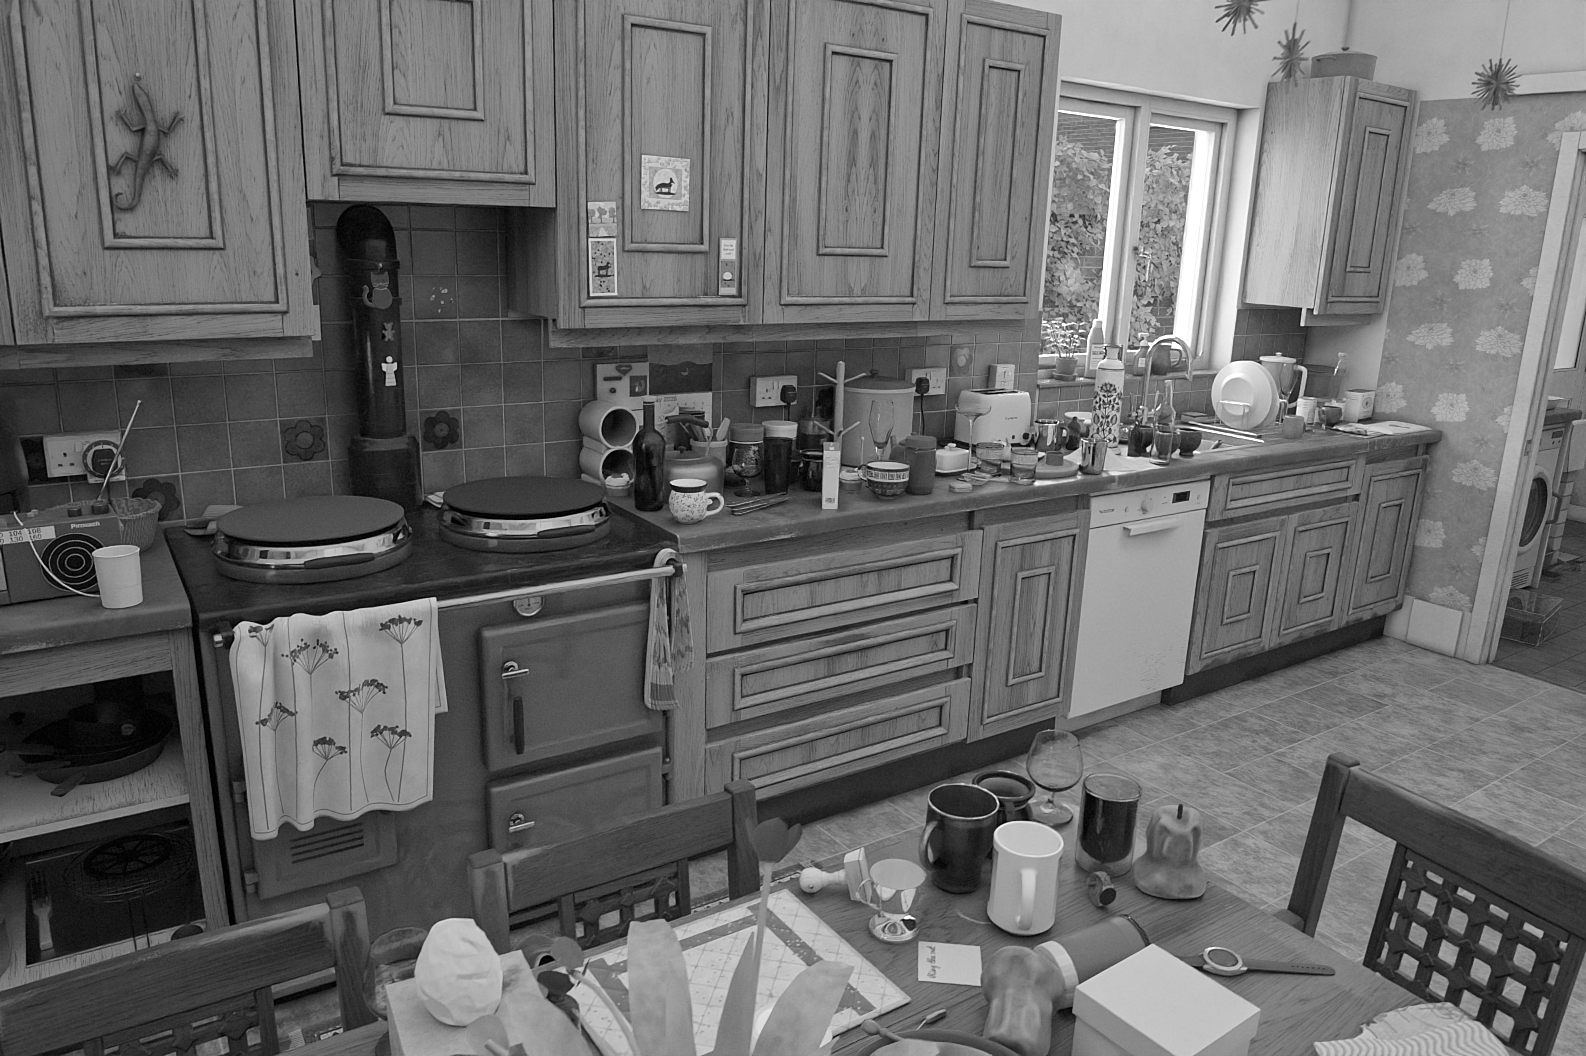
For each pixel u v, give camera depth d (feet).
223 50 6.795
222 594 6.824
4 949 6.883
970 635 10.446
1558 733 12.446
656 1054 2.703
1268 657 13.923
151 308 6.888
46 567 6.404
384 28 7.259
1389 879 4.876
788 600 9.159
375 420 8.564
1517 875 4.376
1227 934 4.574
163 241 6.838
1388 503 14.308
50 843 8.281
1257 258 14.691
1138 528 11.385
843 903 4.722
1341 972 4.342
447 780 7.708
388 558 7.417
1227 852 9.819
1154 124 13.899
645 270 8.756
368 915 7.607
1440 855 4.660
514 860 4.303
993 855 4.545
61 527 6.412
